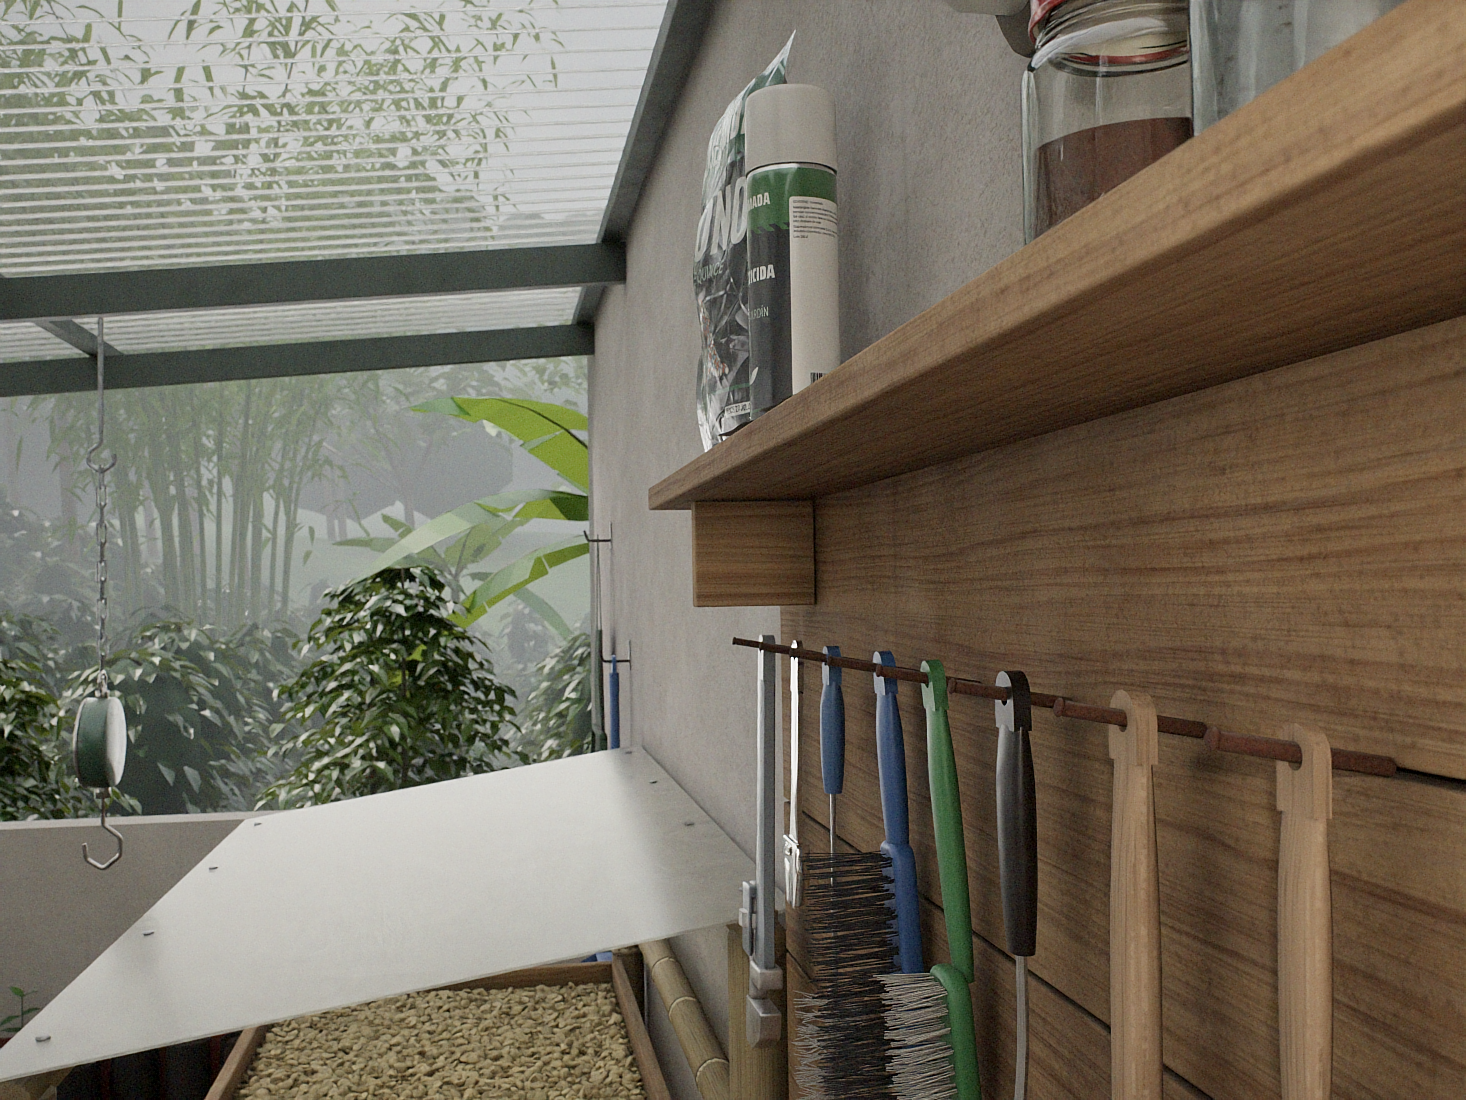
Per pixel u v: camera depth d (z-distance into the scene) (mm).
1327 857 396
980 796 758
